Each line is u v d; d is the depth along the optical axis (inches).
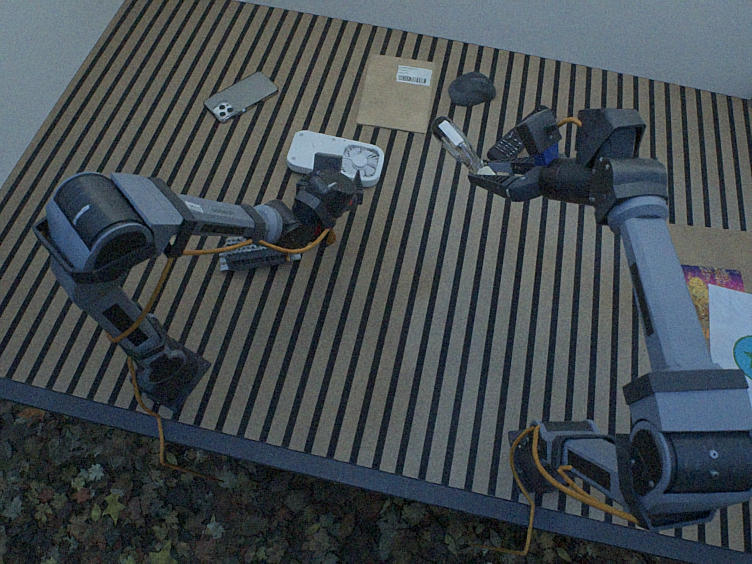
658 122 43.95
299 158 39.15
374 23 47.34
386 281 36.50
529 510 30.62
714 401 16.13
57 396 32.30
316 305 35.52
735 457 15.57
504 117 43.41
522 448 30.54
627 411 33.25
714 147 43.05
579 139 23.16
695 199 40.66
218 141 41.14
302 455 31.44
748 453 15.62
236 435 31.66
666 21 41.04
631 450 17.45
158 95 42.95
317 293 35.90
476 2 43.32
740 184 41.50
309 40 46.38
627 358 34.79
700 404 16.07
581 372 34.25
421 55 46.12
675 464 15.53
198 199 23.13
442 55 46.23
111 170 39.57
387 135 42.07
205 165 40.10
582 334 35.40
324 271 36.63
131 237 18.93
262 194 39.17
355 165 39.89
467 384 33.60
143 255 19.99
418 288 36.37
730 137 43.61
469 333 35.10
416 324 35.22
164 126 41.58
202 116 42.16
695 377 16.32
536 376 34.01
